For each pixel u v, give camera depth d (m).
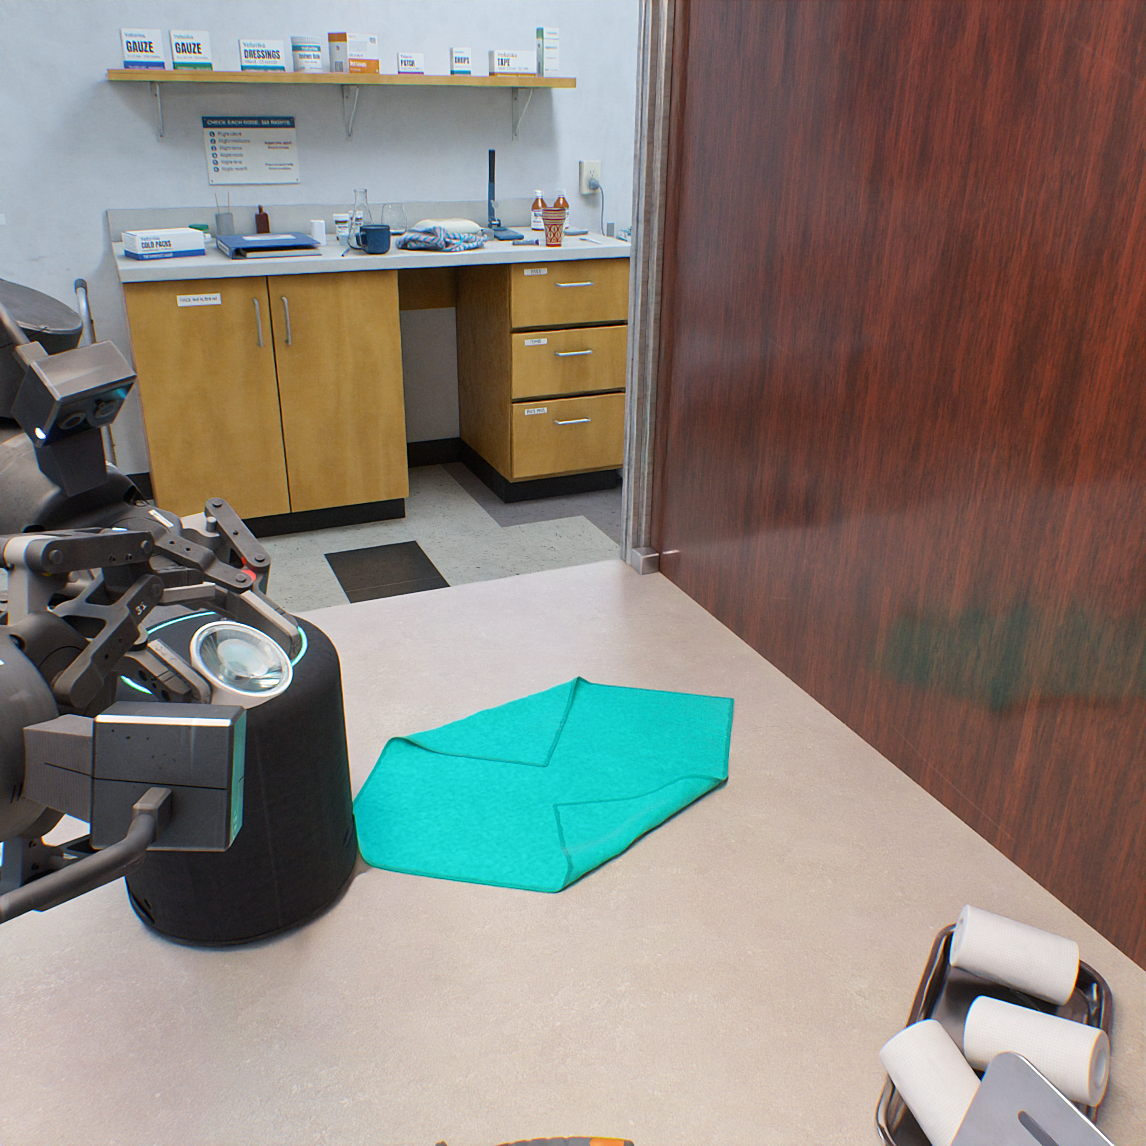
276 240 3.253
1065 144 0.720
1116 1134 0.644
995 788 0.877
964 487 0.857
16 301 0.538
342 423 3.389
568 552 3.427
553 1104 0.659
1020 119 0.751
